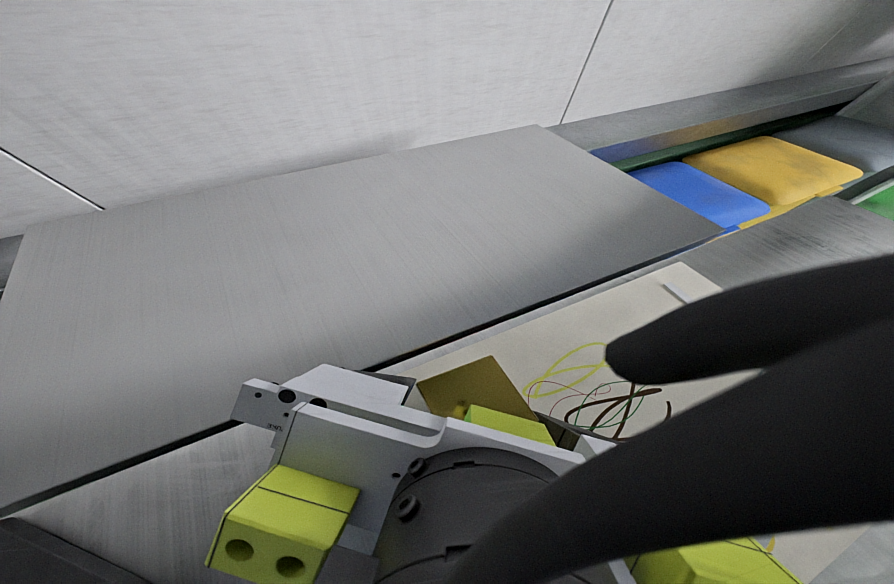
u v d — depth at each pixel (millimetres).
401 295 268
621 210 348
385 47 428
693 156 814
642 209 349
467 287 274
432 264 292
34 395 210
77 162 404
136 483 179
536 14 470
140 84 360
